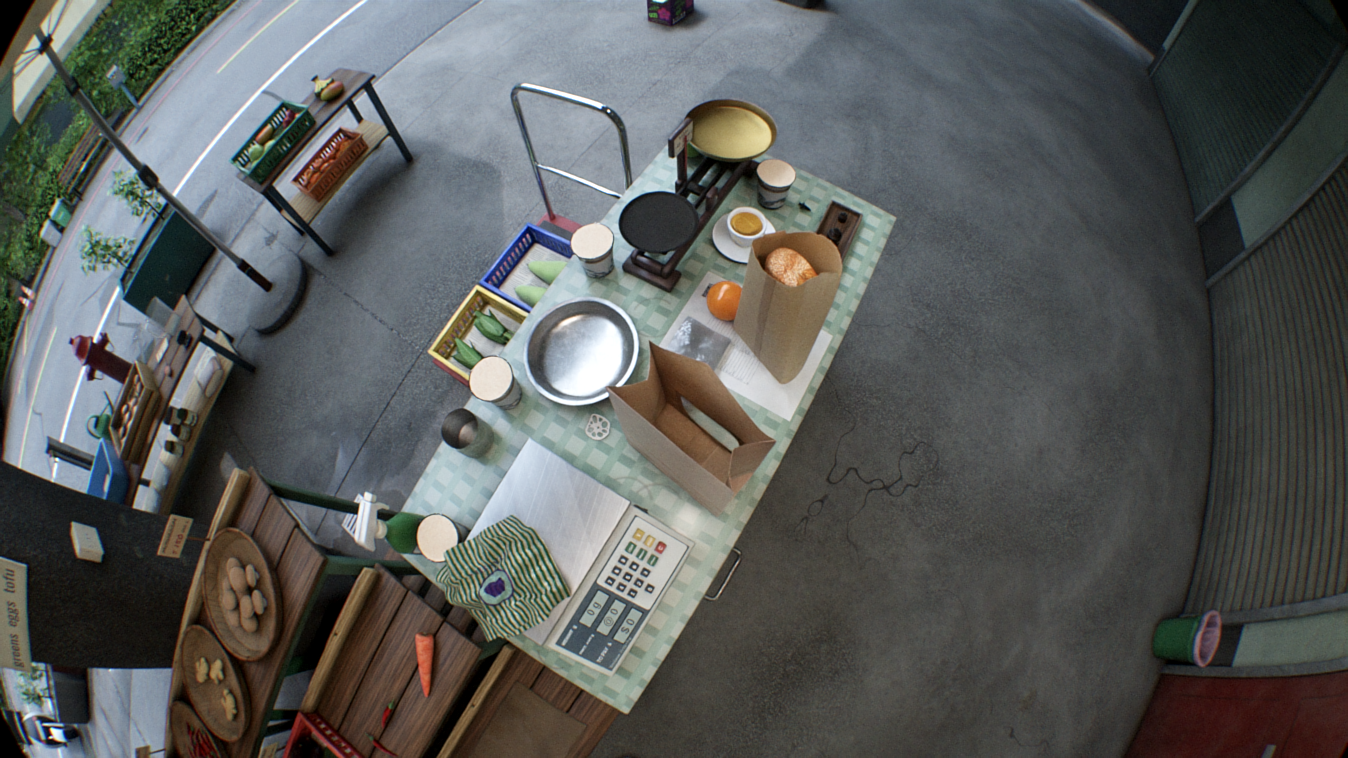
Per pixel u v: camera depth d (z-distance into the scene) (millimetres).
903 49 2564
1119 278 2012
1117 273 2022
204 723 554
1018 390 1805
